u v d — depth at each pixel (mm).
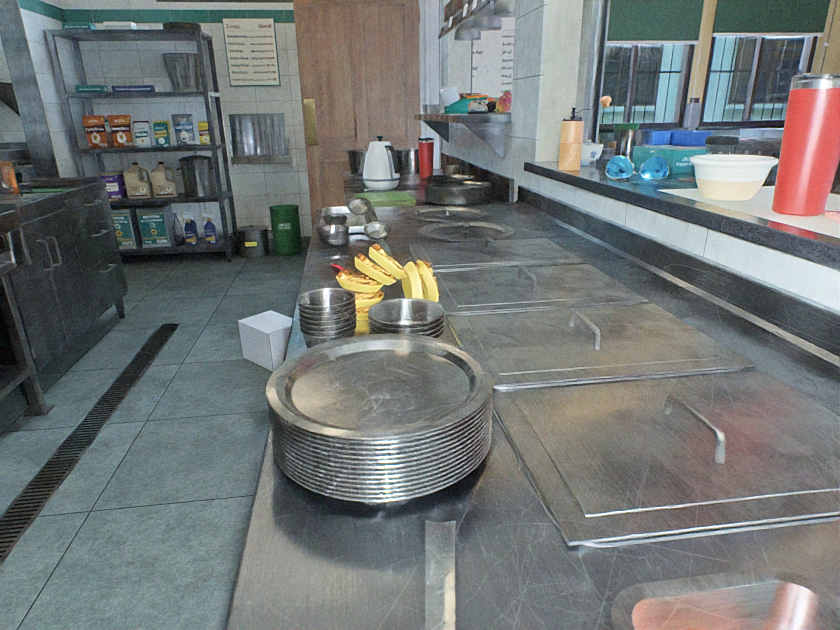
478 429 494
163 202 4488
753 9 4991
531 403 617
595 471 500
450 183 2324
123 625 1377
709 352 736
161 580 1508
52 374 2731
